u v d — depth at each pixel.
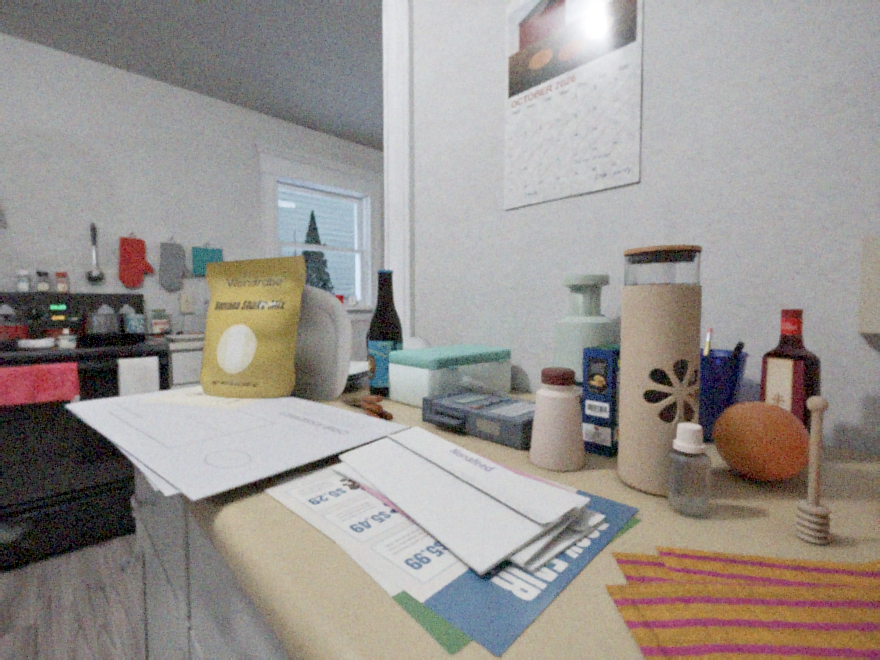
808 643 0.216
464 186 0.988
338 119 3.040
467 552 0.290
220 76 2.466
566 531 0.326
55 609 1.504
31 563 1.775
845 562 0.292
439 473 0.403
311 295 0.767
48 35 2.095
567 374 0.460
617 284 0.731
